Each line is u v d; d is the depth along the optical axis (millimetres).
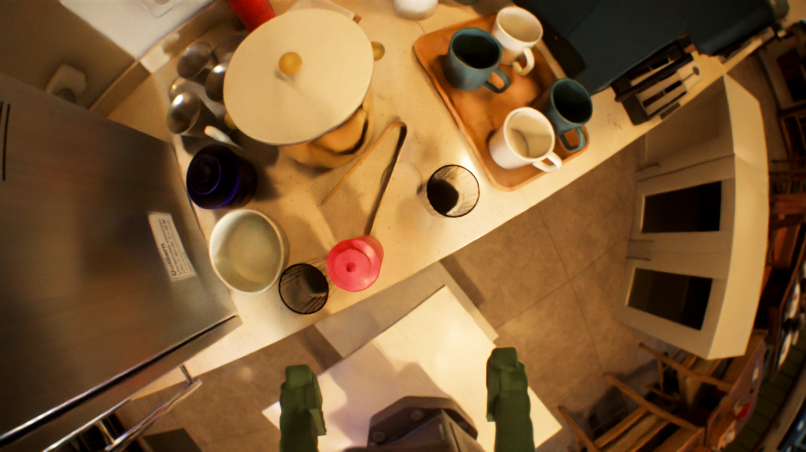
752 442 599
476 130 492
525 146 489
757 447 514
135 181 324
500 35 425
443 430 446
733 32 147
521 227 1405
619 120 509
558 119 420
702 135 889
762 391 851
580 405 1384
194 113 459
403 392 577
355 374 575
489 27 499
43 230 142
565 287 1403
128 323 219
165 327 274
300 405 140
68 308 147
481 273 1391
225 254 434
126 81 435
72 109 209
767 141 1556
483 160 479
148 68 456
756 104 674
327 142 350
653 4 235
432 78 479
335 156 420
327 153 392
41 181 149
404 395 577
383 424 528
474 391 582
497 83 498
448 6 505
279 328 473
